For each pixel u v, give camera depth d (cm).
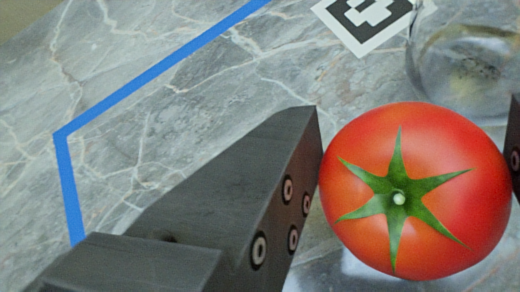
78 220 26.2
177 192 8.4
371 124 9.6
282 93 24.6
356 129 9.9
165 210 7.8
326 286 18.6
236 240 6.3
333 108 22.8
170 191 8.5
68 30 37.1
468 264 8.6
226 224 6.8
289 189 8.3
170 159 25.6
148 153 26.5
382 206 9.2
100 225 25.3
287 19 27.3
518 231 16.8
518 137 8.3
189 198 8.0
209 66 28.0
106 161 27.7
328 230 19.8
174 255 5.5
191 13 31.5
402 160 8.8
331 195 10.2
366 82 22.8
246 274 6.1
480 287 16.4
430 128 8.8
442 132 8.7
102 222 25.4
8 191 30.1
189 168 24.7
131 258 5.6
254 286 6.4
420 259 8.8
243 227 6.6
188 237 6.7
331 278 18.7
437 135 8.7
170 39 31.0
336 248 19.2
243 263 6.0
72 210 26.7
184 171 24.7
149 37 32.1
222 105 26.0
